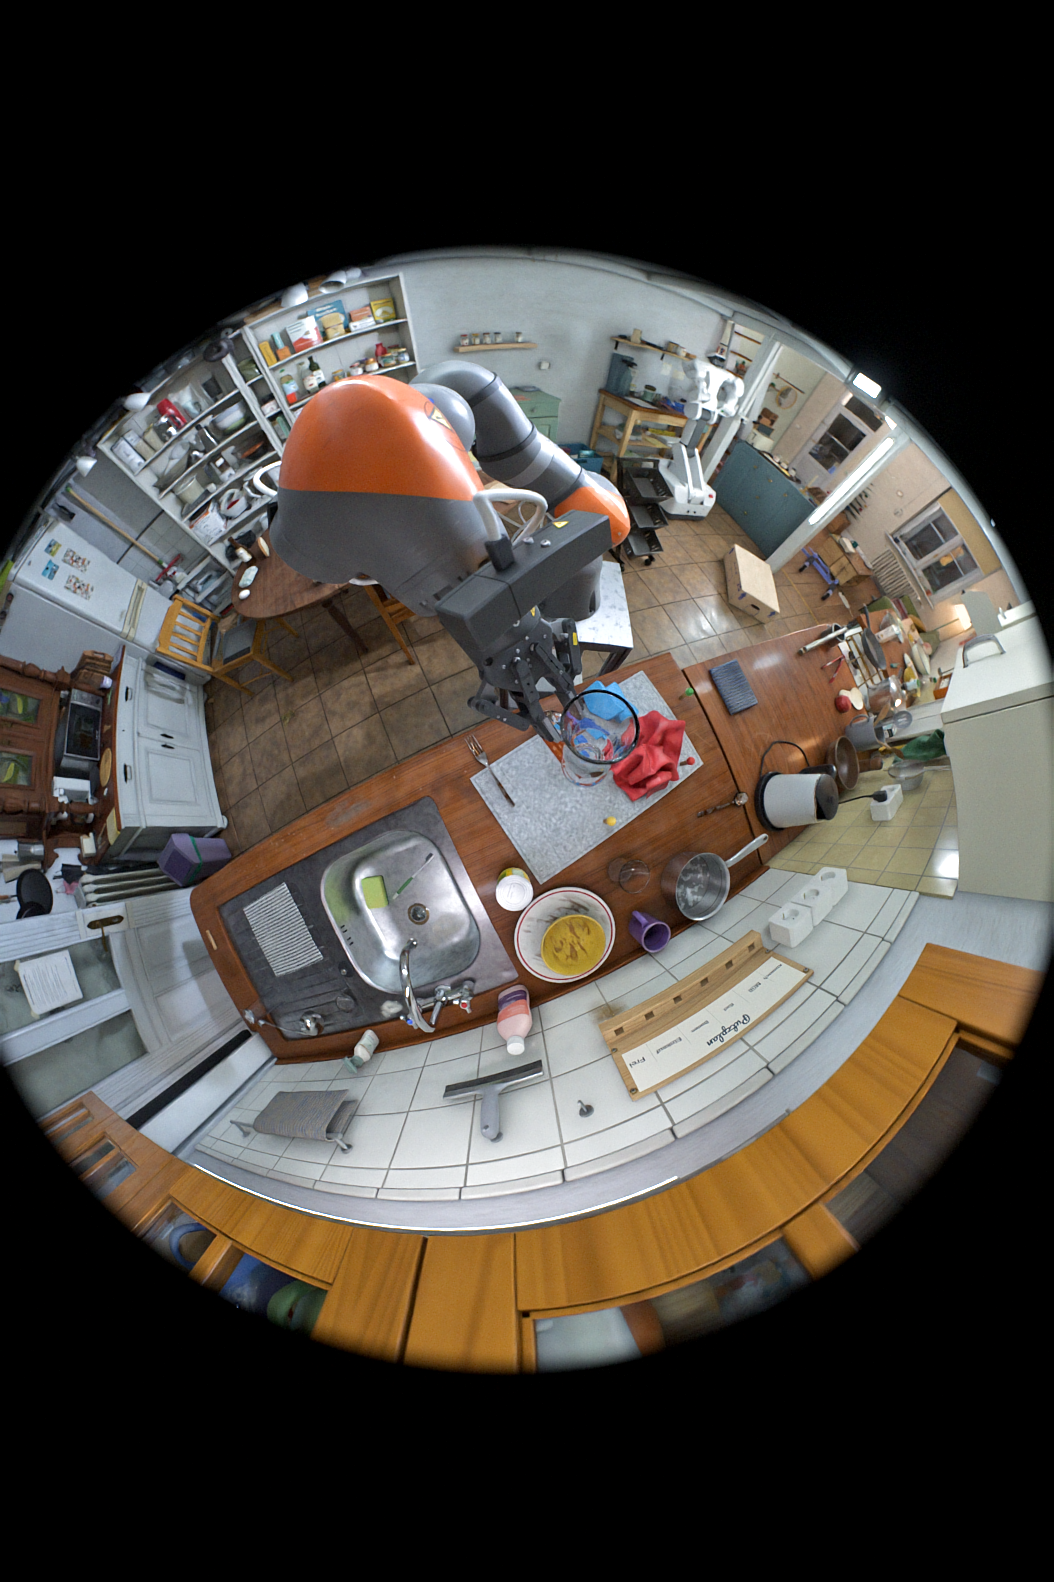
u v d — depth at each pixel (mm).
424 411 80
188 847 1277
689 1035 369
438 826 753
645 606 1706
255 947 743
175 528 757
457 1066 545
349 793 742
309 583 943
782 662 756
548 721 309
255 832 1656
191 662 1071
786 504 1117
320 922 744
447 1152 303
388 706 1683
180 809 1241
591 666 1689
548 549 132
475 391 173
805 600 1729
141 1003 598
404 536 140
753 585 1518
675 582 1716
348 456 85
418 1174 257
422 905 903
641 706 744
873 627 774
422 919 904
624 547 1558
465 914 903
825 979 281
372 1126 384
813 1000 268
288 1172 226
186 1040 776
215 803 1555
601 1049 450
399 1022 719
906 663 765
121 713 836
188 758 1397
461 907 904
